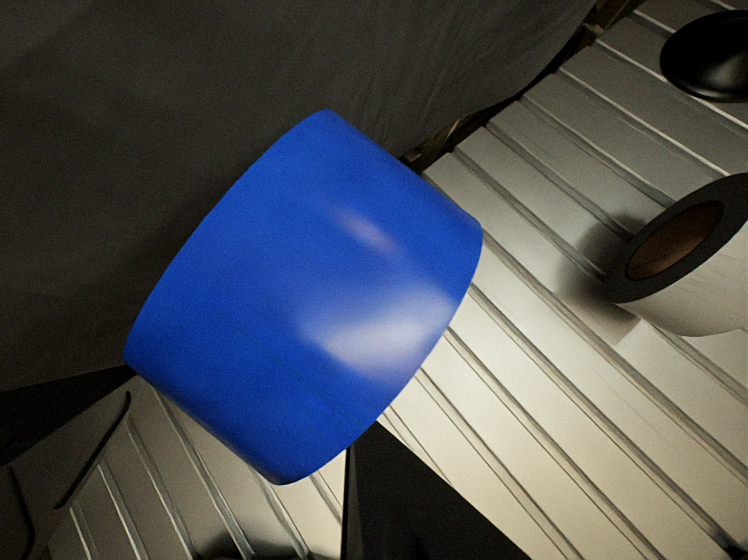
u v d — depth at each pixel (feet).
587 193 1.097
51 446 0.243
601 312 1.013
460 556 0.191
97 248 0.620
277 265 0.218
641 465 0.947
